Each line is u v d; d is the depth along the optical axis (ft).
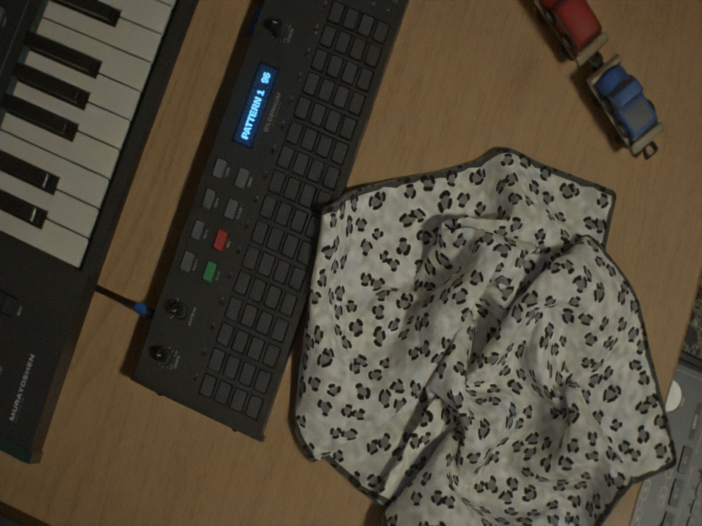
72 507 2.755
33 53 2.553
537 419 2.749
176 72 2.866
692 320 5.257
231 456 2.767
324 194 2.732
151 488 2.759
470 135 2.845
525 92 2.856
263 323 2.701
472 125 2.848
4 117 2.536
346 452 2.755
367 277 2.789
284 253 2.718
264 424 2.696
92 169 2.521
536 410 2.754
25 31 2.549
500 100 2.854
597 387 2.767
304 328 2.798
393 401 2.670
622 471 2.555
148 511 2.753
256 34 2.781
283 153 2.743
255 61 2.774
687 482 3.509
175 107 2.857
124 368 2.790
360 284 2.786
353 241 2.777
